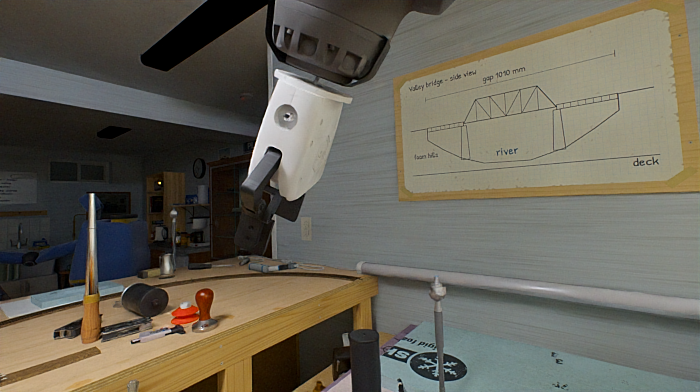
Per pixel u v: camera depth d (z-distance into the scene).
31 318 0.872
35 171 4.423
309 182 0.304
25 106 2.112
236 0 1.321
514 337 0.964
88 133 3.749
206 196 3.796
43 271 4.016
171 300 0.987
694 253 0.737
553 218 0.907
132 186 5.351
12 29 1.598
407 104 1.200
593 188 0.848
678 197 0.755
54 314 0.903
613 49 0.829
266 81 2.371
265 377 1.342
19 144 4.218
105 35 1.676
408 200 1.190
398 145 1.222
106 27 1.604
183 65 2.052
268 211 0.275
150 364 0.606
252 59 2.004
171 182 4.315
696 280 0.735
